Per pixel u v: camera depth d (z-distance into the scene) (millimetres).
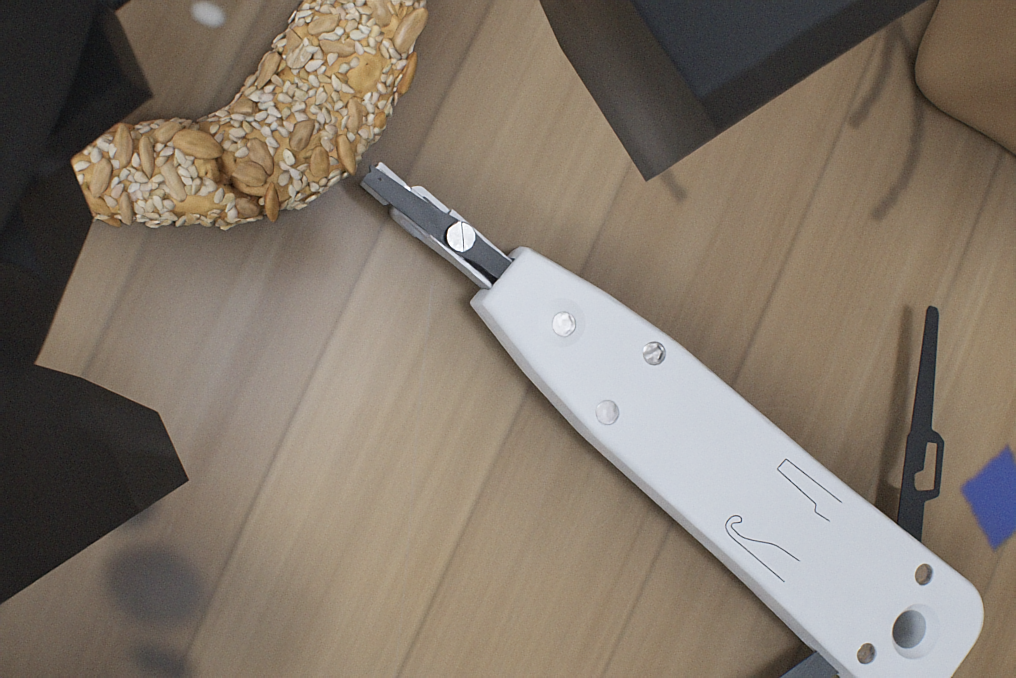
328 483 281
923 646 301
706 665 304
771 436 288
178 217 265
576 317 277
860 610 294
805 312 310
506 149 290
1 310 73
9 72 58
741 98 79
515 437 292
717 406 285
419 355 286
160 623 272
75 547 141
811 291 310
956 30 300
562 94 294
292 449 279
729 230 304
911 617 308
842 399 313
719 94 77
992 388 324
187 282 273
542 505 293
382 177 269
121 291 269
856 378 314
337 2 267
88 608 268
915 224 317
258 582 277
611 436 279
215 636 275
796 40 76
